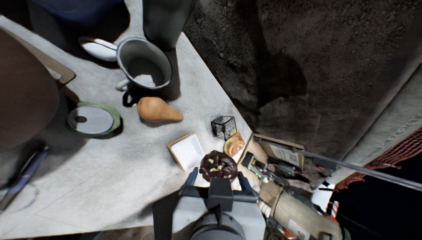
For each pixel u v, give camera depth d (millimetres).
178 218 102
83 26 164
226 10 545
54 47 161
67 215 202
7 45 90
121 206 259
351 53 491
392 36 395
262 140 580
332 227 690
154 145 284
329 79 631
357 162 1569
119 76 215
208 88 366
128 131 241
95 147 211
